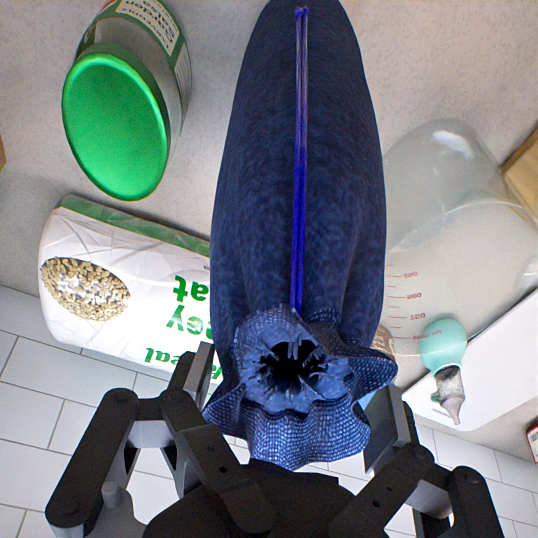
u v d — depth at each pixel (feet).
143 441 0.425
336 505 0.351
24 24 0.846
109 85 0.665
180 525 0.313
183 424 0.380
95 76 0.657
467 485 0.390
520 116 0.905
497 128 0.928
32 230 1.268
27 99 0.963
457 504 0.379
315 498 0.353
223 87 0.908
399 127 0.943
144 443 0.429
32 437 1.278
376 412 0.491
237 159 0.481
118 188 0.812
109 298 1.076
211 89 0.913
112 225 1.088
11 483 1.197
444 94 0.883
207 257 1.147
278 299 0.420
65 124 0.720
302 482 0.362
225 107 0.940
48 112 0.982
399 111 0.917
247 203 0.441
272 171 0.428
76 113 0.705
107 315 1.113
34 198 1.176
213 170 1.063
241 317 0.459
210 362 0.466
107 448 0.346
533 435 1.871
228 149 0.535
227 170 0.509
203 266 1.120
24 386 1.341
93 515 0.312
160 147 0.738
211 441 0.349
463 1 0.761
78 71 0.652
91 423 0.361
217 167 1.056
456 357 1.337
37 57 0.892
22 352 1.391
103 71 0.650
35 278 1.435
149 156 0.754
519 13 0.768
